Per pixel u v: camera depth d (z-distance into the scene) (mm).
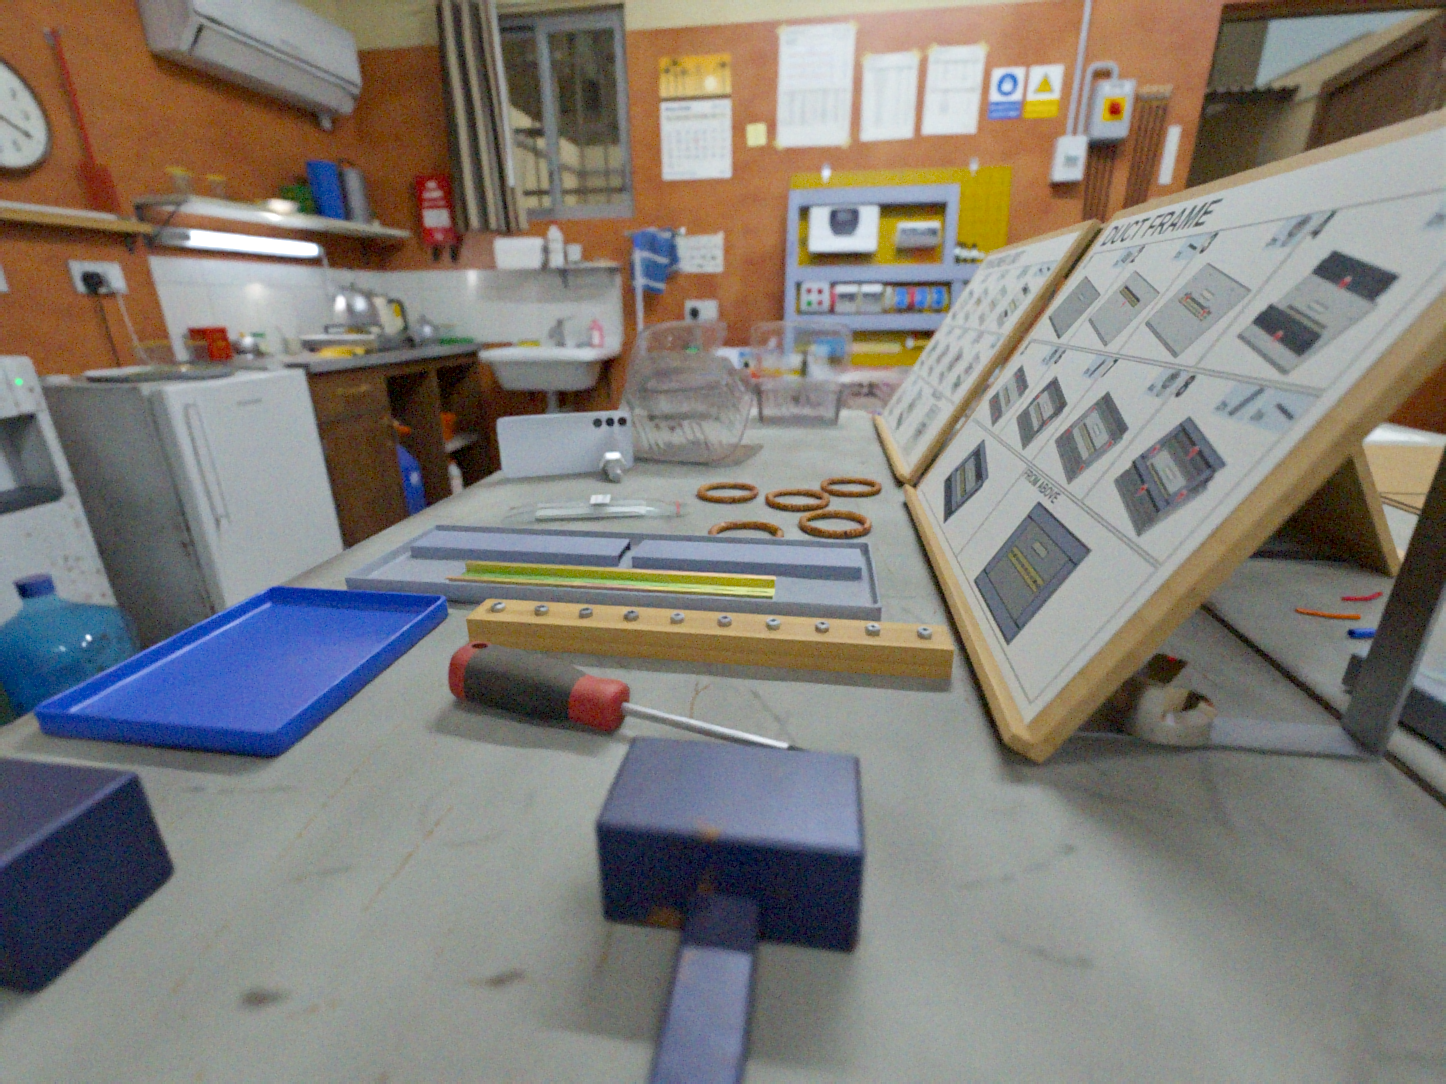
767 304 3008
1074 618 328
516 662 345
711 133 2804
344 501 2376
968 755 318
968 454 615
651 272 2970
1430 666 390
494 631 418
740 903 217
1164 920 232
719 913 214
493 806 288
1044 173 2675
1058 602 348
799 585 499
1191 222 448
